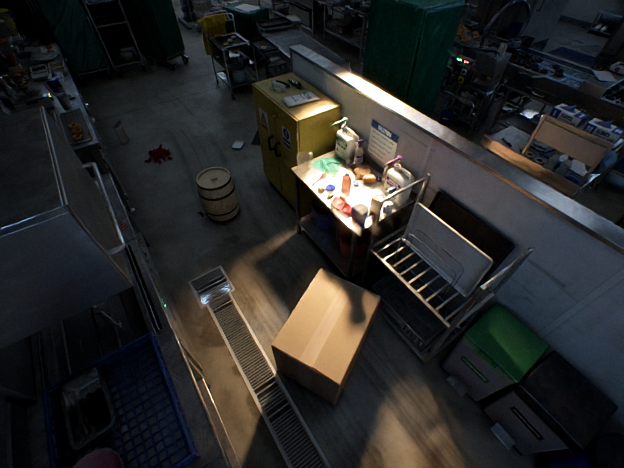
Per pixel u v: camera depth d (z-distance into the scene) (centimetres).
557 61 419.1
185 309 281.8
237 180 396.7
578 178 271.0
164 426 145.4
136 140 452.6
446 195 219.7
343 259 294.1
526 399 183.3
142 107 513.7
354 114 269.5
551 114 257.4
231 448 195.8
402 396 236.6
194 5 701.9
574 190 258.5
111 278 132.7
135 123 482.1
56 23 494.3
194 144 447.0
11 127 133.6
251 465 209.0
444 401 234.6
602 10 728.0
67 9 492.1
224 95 541.7
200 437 143.8
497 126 482.1
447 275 219.8
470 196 206.5
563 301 183.8
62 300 125.7
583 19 775.8
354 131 279.6
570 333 188.9
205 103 523.3
